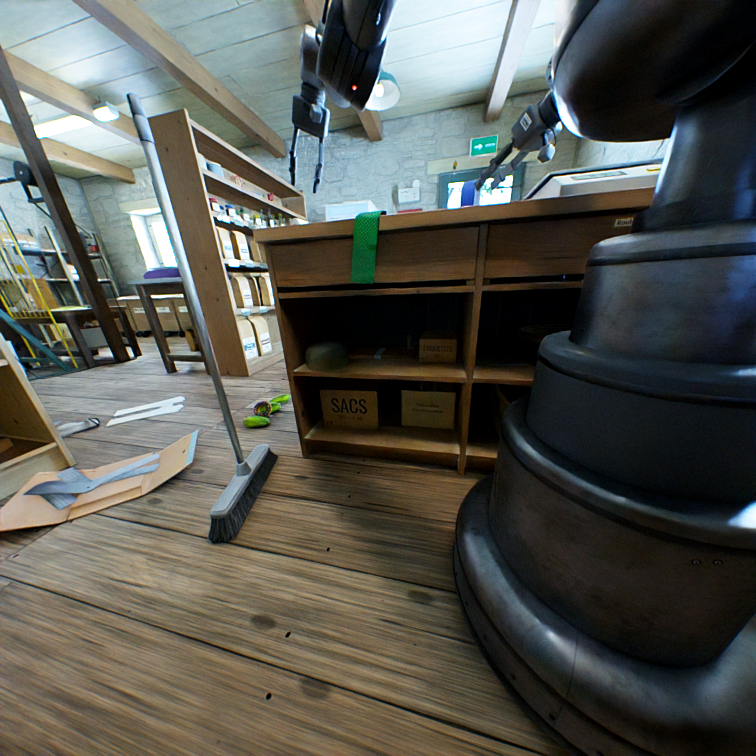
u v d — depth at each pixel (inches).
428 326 52.03
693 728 12.32
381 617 22.82
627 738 12.95
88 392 80.34
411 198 132.33
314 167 140.45
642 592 12.78
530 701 16.34
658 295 11.62
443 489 36.66
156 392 77.95
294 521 32.60
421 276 30.16
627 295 12.55
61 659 21.01
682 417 11.09
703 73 10.20
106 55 86.49
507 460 18.38
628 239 12.27
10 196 147.70
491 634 18.11
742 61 9.40
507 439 18.35
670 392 11.01
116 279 199.16
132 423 59.56
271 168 145.23
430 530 30.65
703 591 11.72
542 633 15.64
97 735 17.30
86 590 25.94
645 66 10.10
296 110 26.39
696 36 8.90
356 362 42.39
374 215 27.88
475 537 21.66
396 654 20.49
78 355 107.84
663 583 12.20
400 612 23.12
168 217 24.65
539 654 15.26
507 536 19.00
